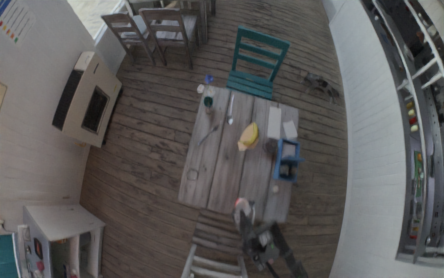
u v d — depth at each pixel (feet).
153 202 4.925
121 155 5.382
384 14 3.192
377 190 3.269
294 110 3.316
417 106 1.946
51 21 2.386
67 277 2.147
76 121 3.708
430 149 1.502
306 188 5.096
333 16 7.441
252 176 2.906
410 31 5.525
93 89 4.293
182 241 4.545
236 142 3.098
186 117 5.873
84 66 3.783
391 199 2.505
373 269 1.981
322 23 7.922
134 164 5.301
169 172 5.268
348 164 5.286
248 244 1.416
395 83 3.028
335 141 5.628
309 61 6.826
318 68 6.727
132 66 6.582
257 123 3.221
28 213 1.776
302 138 5.705
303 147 5.568
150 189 5.059
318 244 4.402
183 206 4.929
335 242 4.341
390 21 3.115
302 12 8.093
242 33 3.578
